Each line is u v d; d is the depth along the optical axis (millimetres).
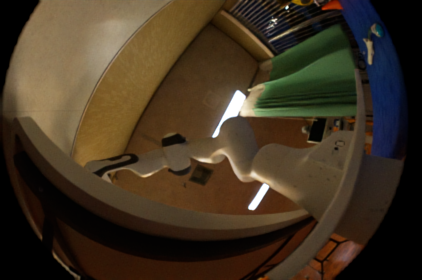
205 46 2502
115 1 149
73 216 57
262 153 275
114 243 68
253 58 2973
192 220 136
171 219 120
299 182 161
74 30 105
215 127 2701
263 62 2922
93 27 154
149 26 430
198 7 816
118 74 469
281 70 2123
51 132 156
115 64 390
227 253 126
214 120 2683
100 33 193
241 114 2774
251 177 315
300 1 490
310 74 1341
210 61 2566
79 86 231
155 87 1873
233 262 191
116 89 540
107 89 441
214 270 172
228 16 1991
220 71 2661
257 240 177
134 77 709
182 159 553
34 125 57
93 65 250
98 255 73
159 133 2309
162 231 106
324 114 1048
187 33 1317
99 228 74
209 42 2526
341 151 124
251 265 244
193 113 2516
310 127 1591
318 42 1204
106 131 678
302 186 153
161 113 2300
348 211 51
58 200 54
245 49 2841
